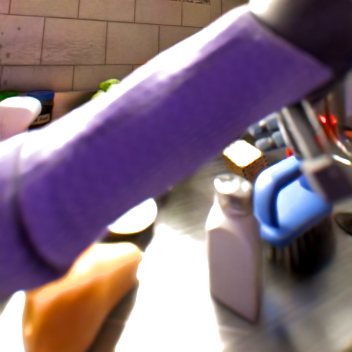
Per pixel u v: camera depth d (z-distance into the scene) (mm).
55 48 714
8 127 466
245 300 203
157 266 247
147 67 146
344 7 126
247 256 207
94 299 171
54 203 109
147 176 113
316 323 200
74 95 704
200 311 206
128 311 205
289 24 133
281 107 132
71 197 111
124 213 116
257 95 119
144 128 117
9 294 107
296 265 253
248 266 205
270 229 257
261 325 197
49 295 164
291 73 122
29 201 109
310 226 272
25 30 689
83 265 181
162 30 864
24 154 127
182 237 286
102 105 133
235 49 128
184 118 117
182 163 119
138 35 825
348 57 126
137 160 113
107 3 797
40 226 106
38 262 106
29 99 527
